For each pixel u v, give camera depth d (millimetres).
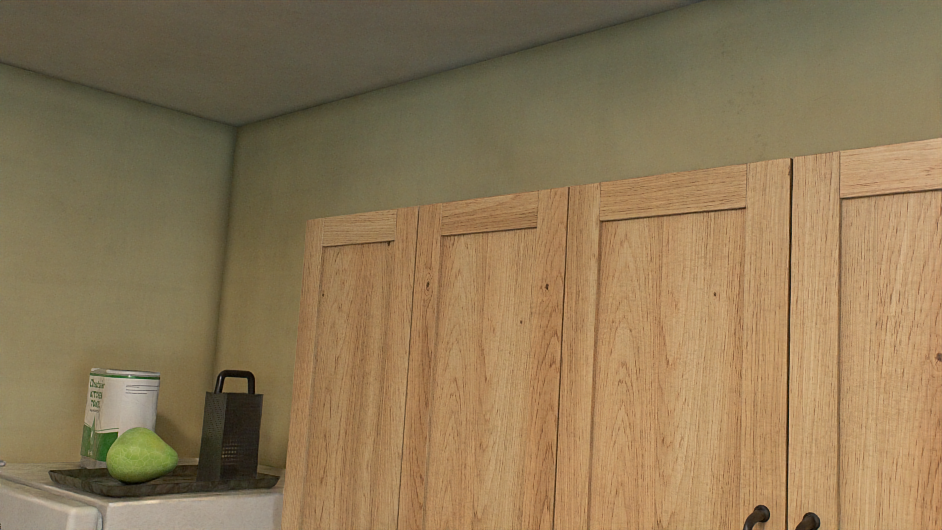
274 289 2487
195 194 2627
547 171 1864
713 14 1642
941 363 1006
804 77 1507
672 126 1670
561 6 1719
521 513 1381
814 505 1073
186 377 2583
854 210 1093
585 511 1292
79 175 2393
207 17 1882
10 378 2252
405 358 1594
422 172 2130
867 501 1041
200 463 1912
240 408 2001
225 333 2628
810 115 1491
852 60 1455
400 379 1595
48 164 2338
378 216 1696
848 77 1456
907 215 1051
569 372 1343
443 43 1944
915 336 1028
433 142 2117
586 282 1343
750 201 1179
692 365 1214
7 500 1743
